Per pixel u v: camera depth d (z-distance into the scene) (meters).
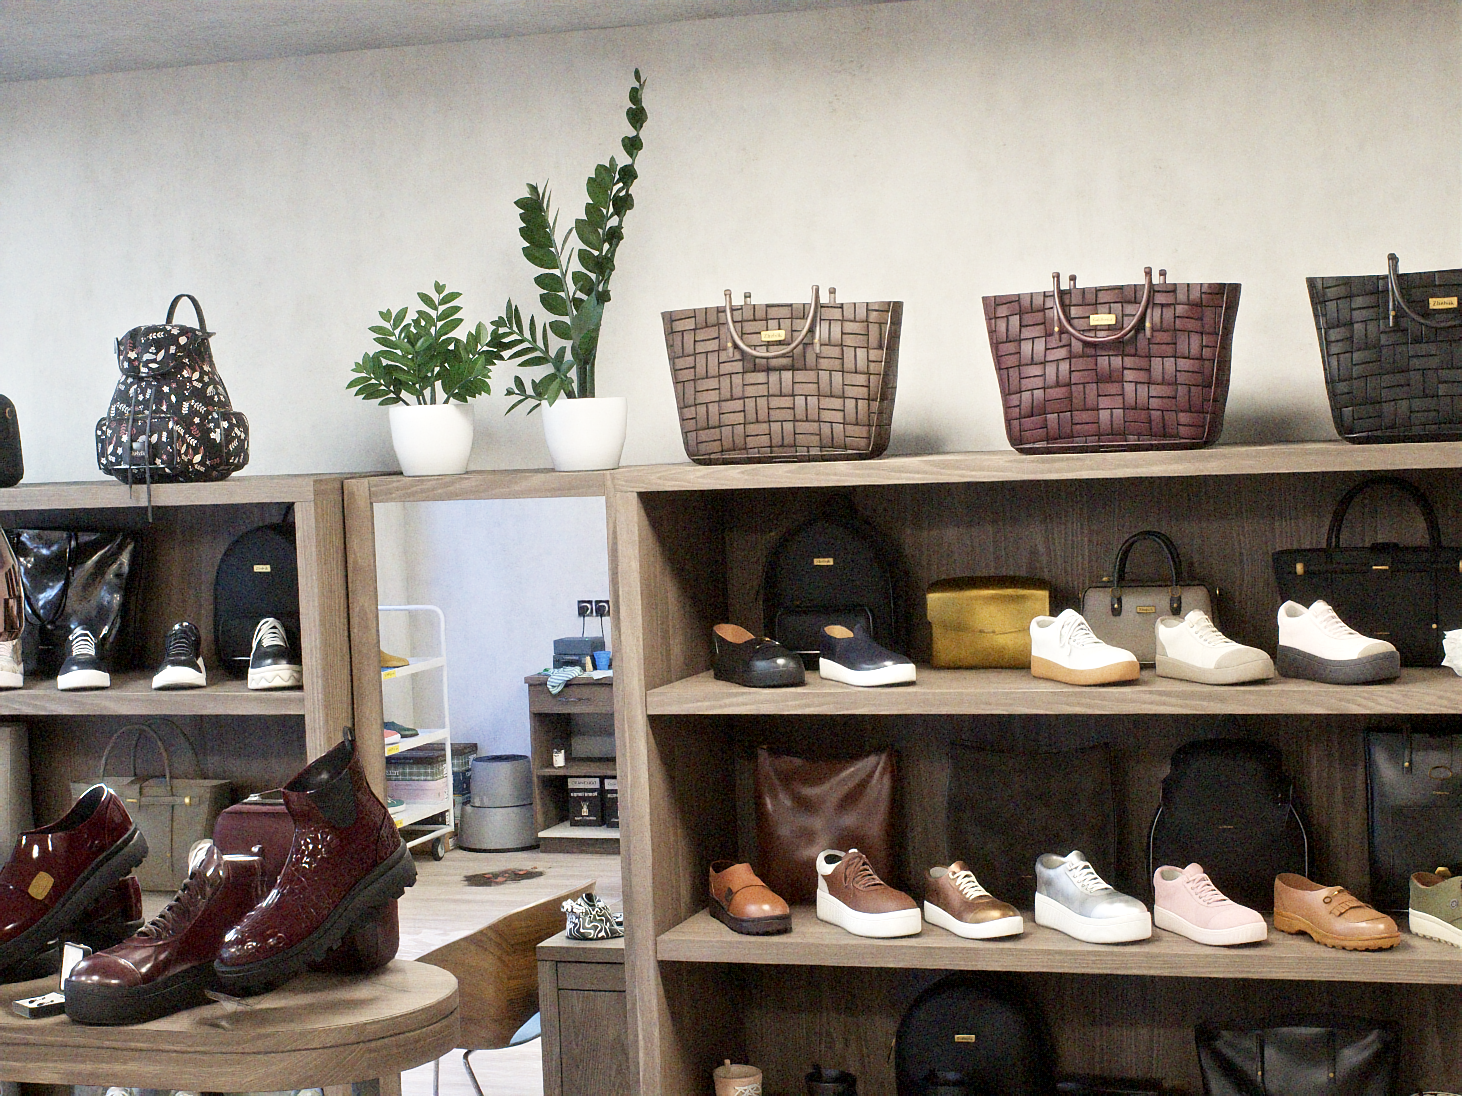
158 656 5.377
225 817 3.061
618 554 4.535
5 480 5.037
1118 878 4.777
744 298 4.601
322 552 4.741
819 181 4.901
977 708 4.355
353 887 2.875
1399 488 4.440
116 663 5.245
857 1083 4.961
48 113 5.411
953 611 4.700
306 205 5.238
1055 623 4.456
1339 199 4.605
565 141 5.055
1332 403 4.182
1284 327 4.649
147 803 5.199
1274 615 4.658
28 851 2.961
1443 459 4.090
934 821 4.880
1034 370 4.325
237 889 2.923
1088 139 4.737
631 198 4.623
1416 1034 4.627
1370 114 4.579
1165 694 4.254
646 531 4.561
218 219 5.302
